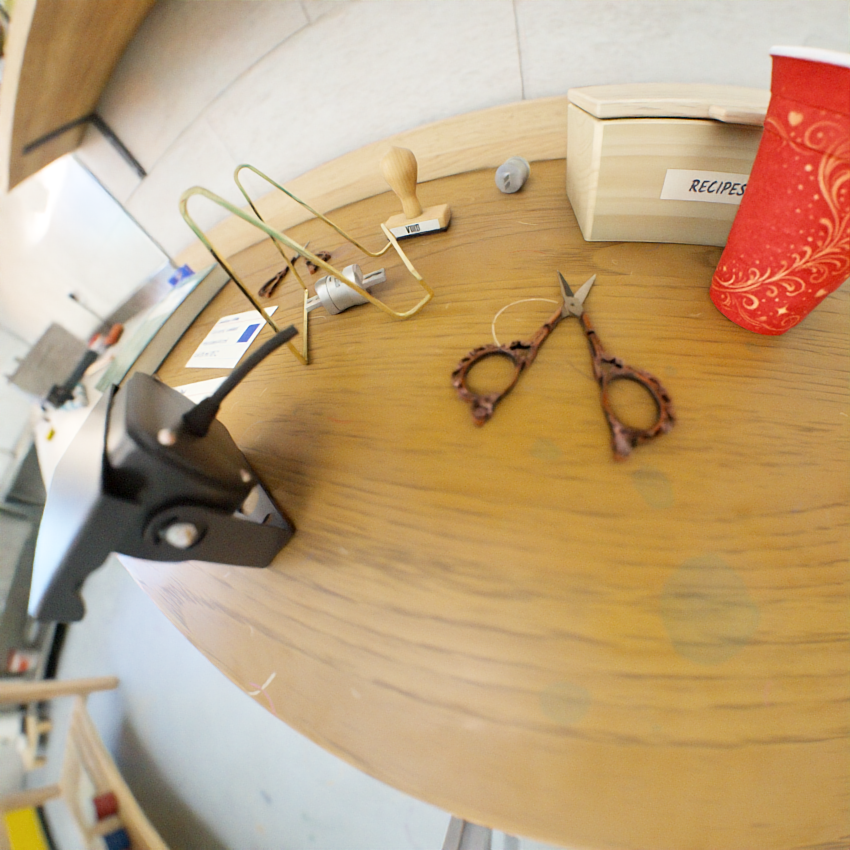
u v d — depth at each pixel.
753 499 0.065
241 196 0.375
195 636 0.111
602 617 0.071
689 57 0.109
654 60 0.125
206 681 0.926
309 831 0.539
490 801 0.053
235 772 0.695
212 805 0.626
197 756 0.752
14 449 1.350
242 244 0.455
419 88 0.216
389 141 0.269
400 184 0.181
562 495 0.093
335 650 0.092
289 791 0.629
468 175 0.280
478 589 0.088
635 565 0.074
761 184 0.052
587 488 0.091
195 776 0.704
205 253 0.483
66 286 0.643
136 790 0.687
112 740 0.858
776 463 0.066
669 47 0.110
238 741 0.762
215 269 0.352
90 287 0.645
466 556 0.095
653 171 0.100
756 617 0.051
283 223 0.405
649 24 0.101
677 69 0.123
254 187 0.359
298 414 0.159
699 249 0.120
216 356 0.244
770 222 0.055
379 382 0.148
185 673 0.970
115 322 0.818
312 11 0.146
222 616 0.112
